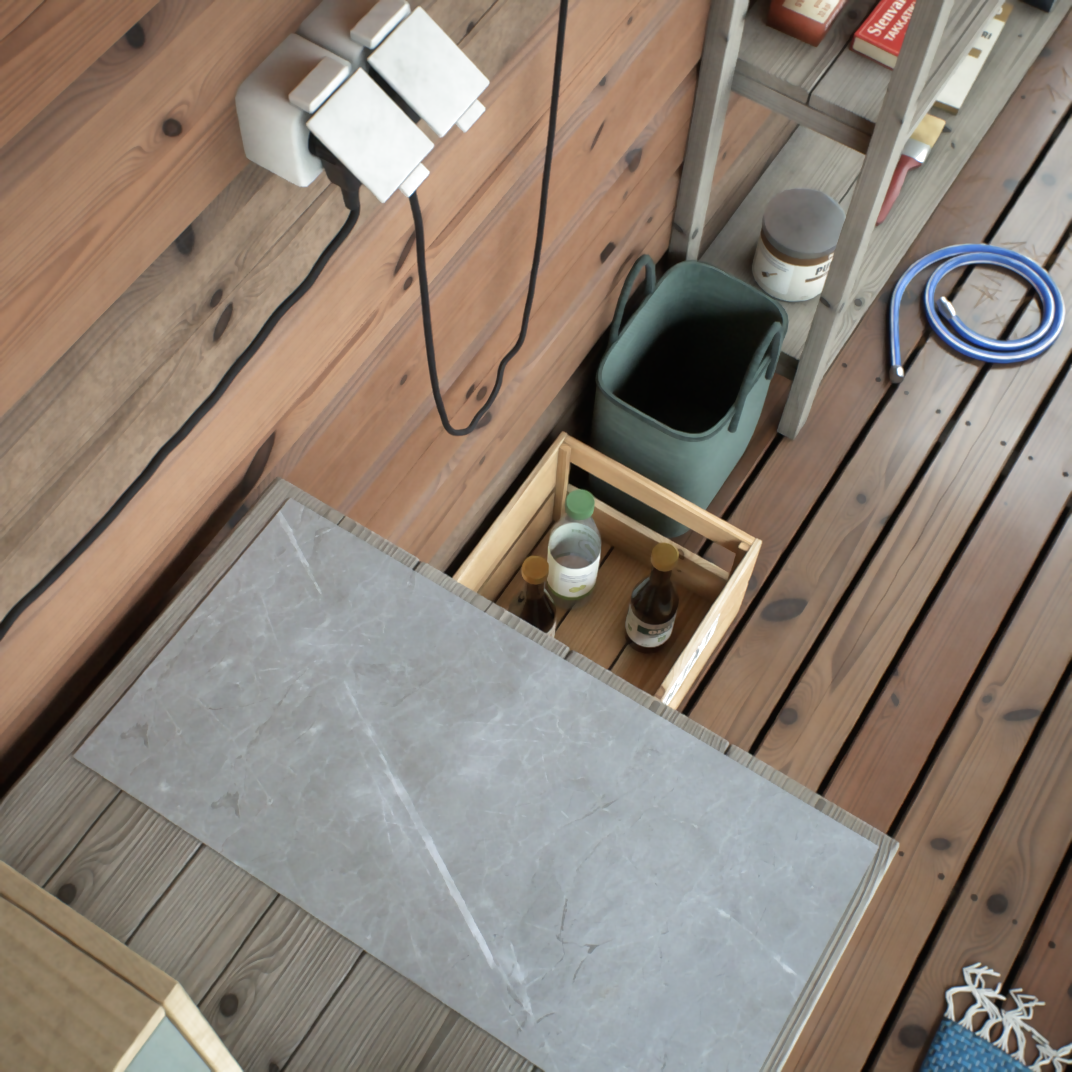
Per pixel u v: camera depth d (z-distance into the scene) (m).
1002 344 2.288
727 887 1.086
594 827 1.103
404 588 1.188
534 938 1.064
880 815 1.954
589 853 1.094
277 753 1.121
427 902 1.073
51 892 1.069
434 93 0.988
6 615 0.952
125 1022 0.702
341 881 1.078
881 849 1.104
